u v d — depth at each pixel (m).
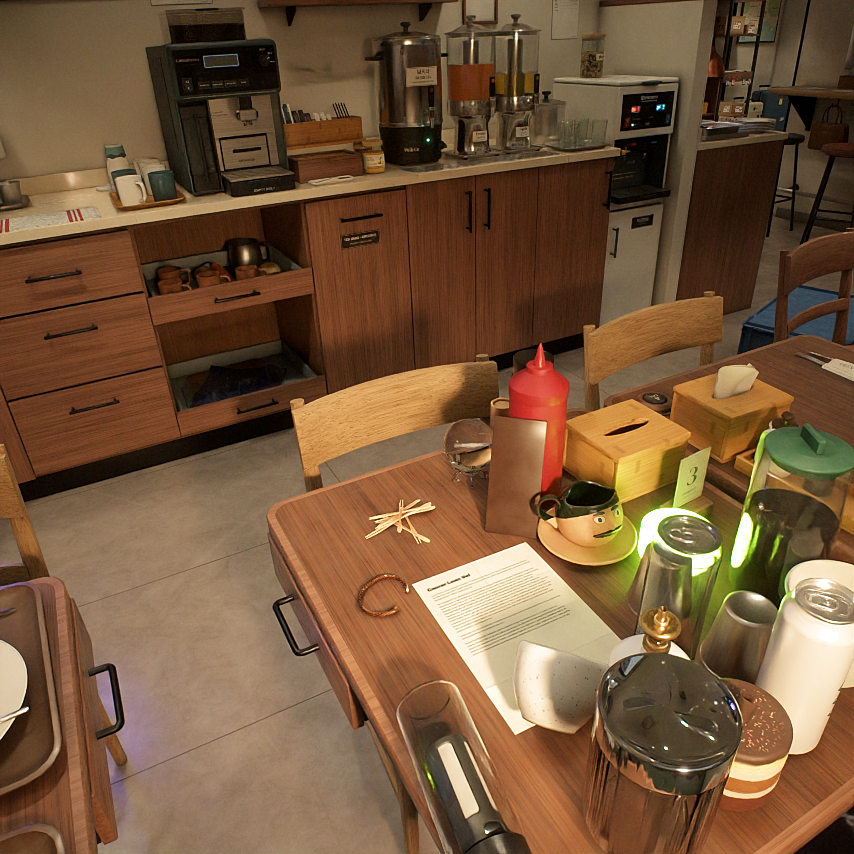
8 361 2.024
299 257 2.432
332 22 2.587
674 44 2.788
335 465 2.411
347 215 2.336
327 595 0.828
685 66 2.771
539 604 0.801
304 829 1.295
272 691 1.580
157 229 2.593
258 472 2.390
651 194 2.930
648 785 0.471
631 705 0.507
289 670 1.632
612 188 3.033
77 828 0.585
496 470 0.904
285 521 0.959
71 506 2.252
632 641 0.649
